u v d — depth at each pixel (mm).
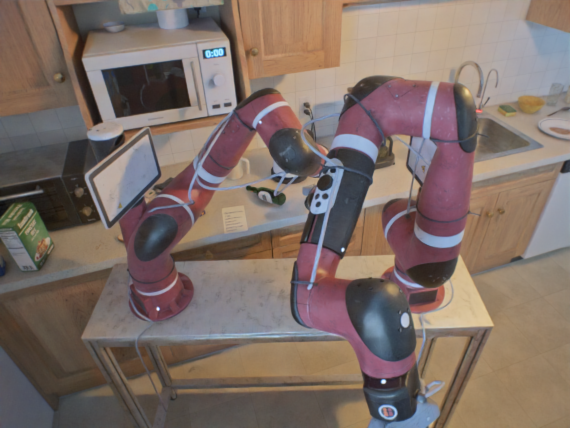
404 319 545
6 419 1567
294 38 1548
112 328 1250
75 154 1649
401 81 744
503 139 2288
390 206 1099
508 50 2293
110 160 968
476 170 1925
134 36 1468
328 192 694
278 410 1964
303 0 1477
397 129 756
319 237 670
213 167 1132
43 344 1711
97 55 1306
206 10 1686
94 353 1275
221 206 1759
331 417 1931
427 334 1241
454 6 2030
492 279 2581
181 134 1967
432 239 873
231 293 1347
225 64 1444
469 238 2257
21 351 1694
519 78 2439
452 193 788
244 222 1667
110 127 973
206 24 1573
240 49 1465
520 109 2440
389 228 1064
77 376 1893
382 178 1894
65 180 1533
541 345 2198
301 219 1709
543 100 2385
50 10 1253
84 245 1585
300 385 1947
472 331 1236
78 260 1520
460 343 2225
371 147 731
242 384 1934
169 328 1244
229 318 1268
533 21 2155
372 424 609
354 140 724
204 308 1301
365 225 1915
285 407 1975
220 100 1515
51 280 1489
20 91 1358
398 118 738
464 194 798
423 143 1010
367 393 553
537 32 2284
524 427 1865
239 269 1433
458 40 2152
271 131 962
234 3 1409
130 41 1417
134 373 2110
